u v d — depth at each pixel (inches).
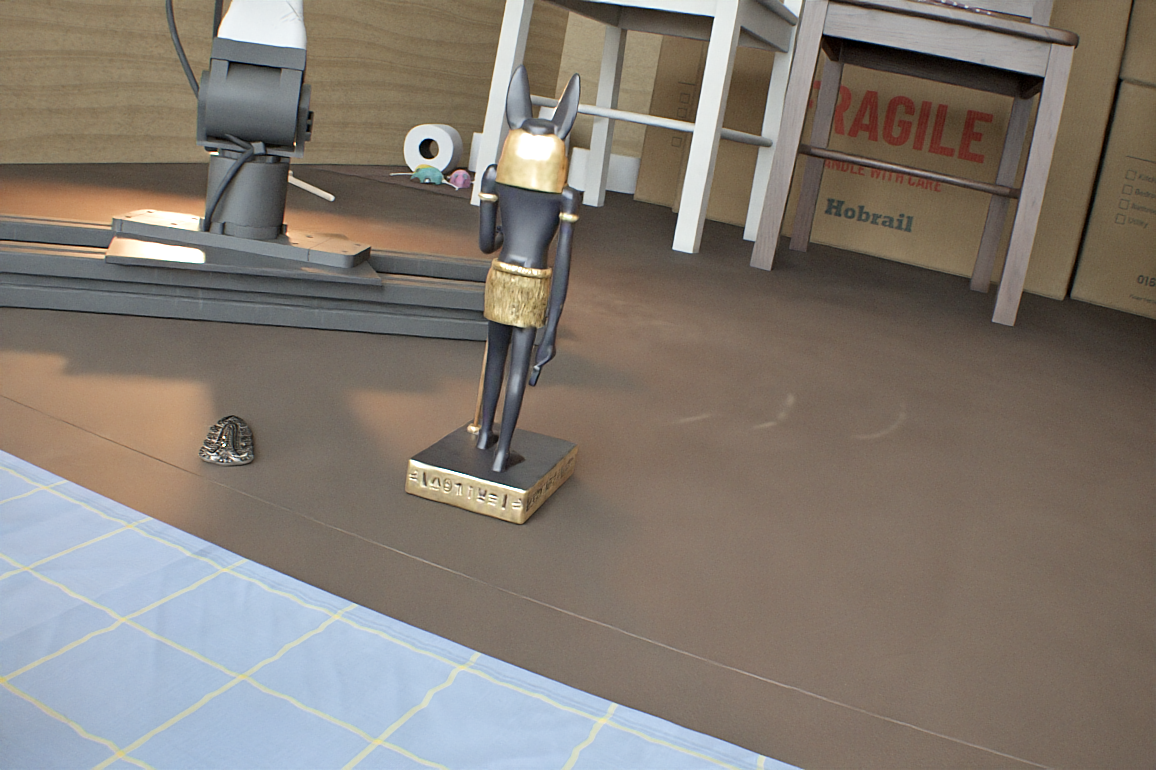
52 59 54.68
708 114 62.12
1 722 10.13
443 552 16.67
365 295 29.45
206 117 27.71
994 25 55.45
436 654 13.45
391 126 90.07
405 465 20.17
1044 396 39.18
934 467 26.56
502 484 18.20
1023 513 23.97
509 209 17.71
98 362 22.87
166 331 26.41
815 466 24.85
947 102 82.65
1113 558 21.82
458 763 11.25
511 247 17.84
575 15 117.50
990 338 52.08
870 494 23.45
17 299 25.84
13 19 51.34
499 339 18.81
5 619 12.04
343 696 12.09
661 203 98.88
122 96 60.53
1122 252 83.76
